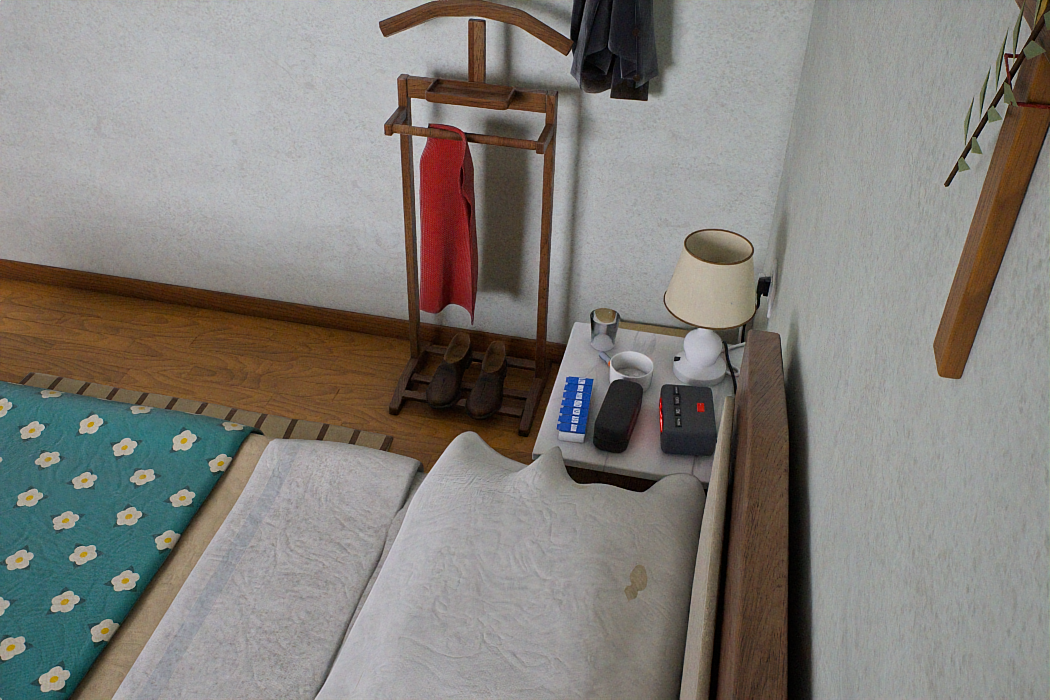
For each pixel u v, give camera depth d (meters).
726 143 2.546
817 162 1.667
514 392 2.861
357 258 2.998
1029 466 0.457
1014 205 0.526
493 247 2.873
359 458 1.843
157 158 2.947
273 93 2.743
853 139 1.251
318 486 1.800
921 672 0.581
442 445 2.738
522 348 3.044
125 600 1.581
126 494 1.767
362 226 2.929
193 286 3.199
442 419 2.826
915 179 0.821
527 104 2.432
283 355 3.044
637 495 1.687
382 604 1.503
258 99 2.763
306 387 2.923
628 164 2.637
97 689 1.467
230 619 1.565
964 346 0.580
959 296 0.571
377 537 1.716
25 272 3.306
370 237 2.945
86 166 3.019
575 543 1.544
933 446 0.633
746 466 1.183
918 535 0.636
